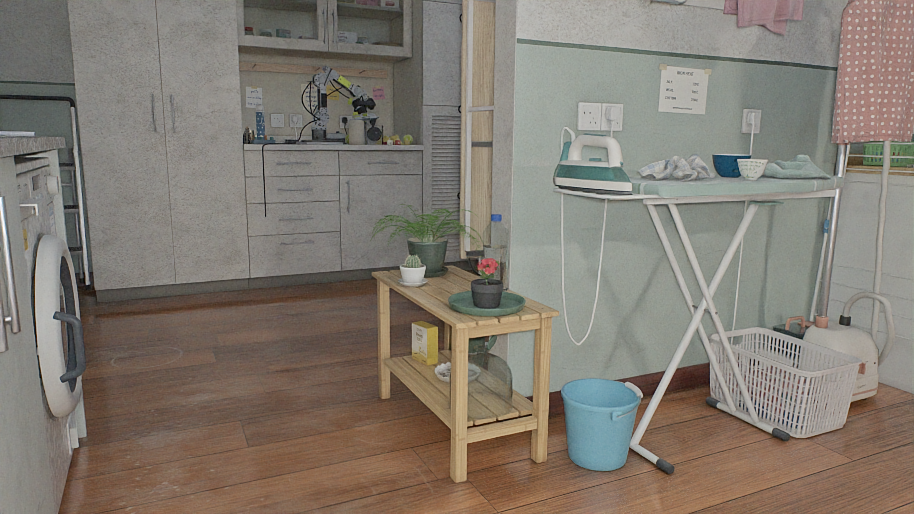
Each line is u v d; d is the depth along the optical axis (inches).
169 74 134.33
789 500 64.93
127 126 132.63
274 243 149.66
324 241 154.72
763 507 63.64
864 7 74.98
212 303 138.48
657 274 88.47
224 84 139.23
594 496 65.26
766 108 92.08
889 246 94.44
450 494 65.33
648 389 90.83
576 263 82.15
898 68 78.22
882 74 78.28
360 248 158.95
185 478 67.81
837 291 102.18
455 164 166.74
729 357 76.92
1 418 38.82
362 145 153.73
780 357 90.55
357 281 161.09
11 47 139.90
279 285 154.59
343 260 157.59
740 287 96.11
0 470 37.70
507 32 74.41
